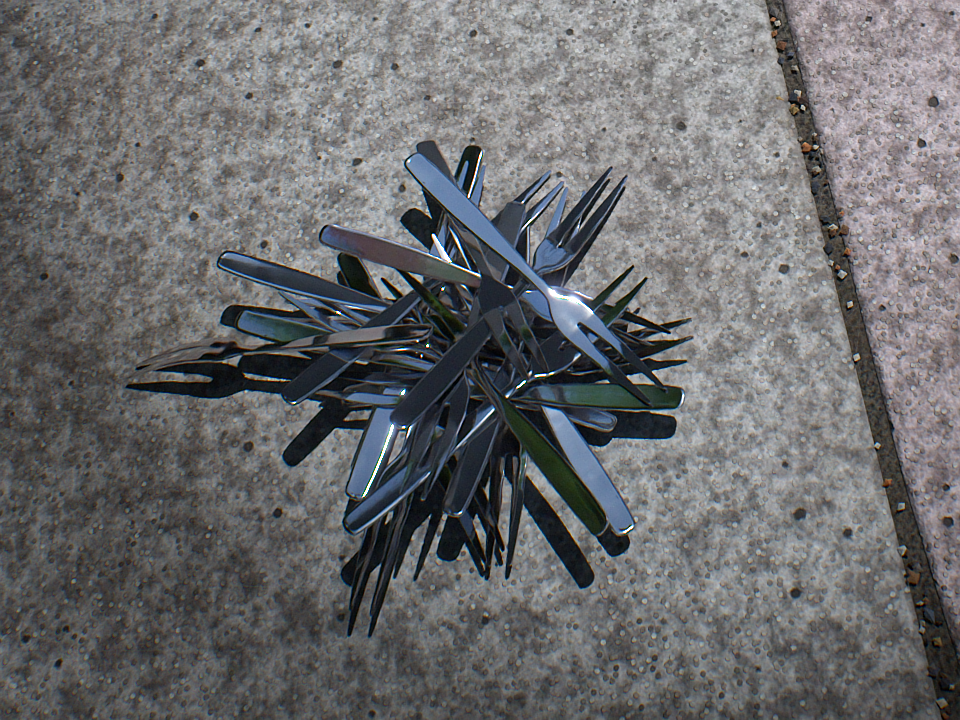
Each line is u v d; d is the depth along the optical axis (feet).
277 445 2.093
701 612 1.906
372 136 2.331
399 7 2.451
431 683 1.903
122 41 2.489
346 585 1.981
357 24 2.444
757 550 1.936
